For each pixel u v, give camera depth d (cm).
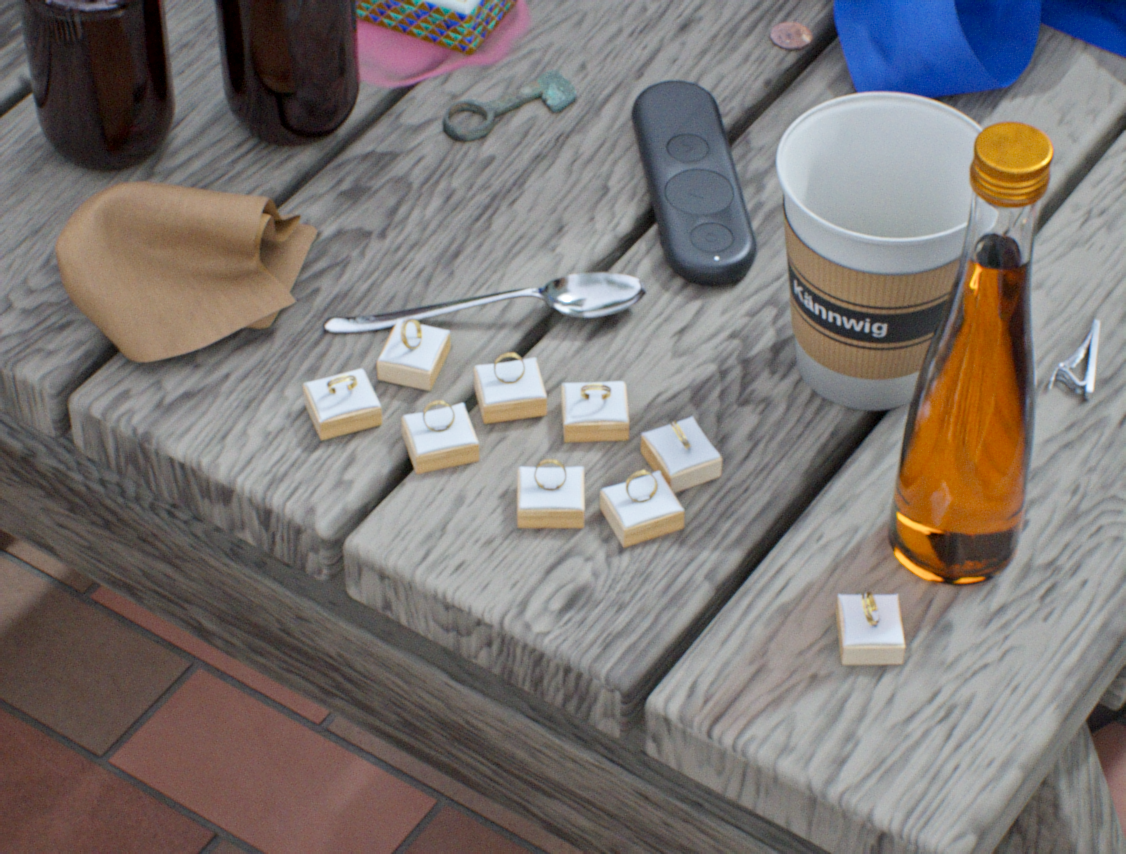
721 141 133.3
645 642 114.7
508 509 119.4
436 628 118.0
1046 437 122.5
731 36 140.7
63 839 198.6
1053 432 122.7
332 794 201.5
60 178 133.2
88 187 132.8
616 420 121.4
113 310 123.1
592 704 114.8
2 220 131.2
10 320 126.8
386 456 121.4
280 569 161.9
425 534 118.5
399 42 140.0
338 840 198.8
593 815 156.5
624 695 113.4
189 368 124.9
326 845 198.5
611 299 127.6
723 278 127.9
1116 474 121.1
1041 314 127.6
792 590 116.6
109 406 123.3
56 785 201.7
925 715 112.3
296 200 132.3
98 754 203.6
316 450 121.6
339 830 199.4
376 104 137.5
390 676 159.7
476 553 117.8
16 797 200.9
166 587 168.0
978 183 103.4
